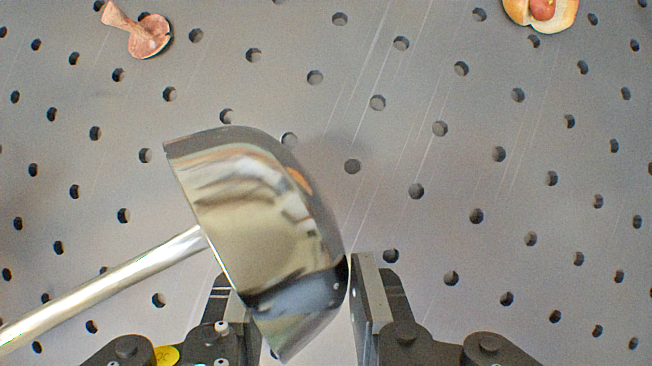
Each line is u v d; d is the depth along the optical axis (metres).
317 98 0.306
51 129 0.305
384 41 0.307
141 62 0.306
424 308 0.304
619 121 0.306
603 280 0.305
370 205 0.305
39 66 0.306
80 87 0.306
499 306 0.304
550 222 0.305
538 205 0.305
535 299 0.304
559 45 0.307
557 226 0.305
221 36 0.307
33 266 0.304
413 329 0.089
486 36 0.307
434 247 0.305
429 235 0.305
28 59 0.306
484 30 0.307
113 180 0.305
